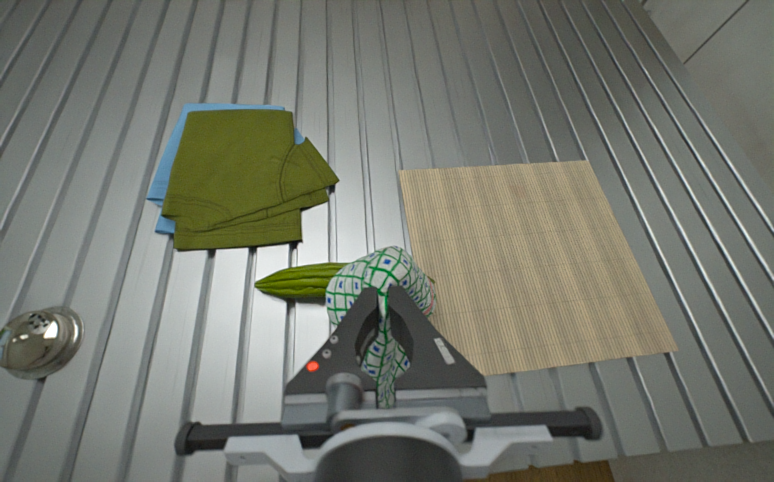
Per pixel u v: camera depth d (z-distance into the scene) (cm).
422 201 39.8
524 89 50.3
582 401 31.6
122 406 28.7
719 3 65.3
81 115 42.0
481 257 37.2
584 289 36.4
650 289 37.3
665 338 34.7
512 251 37.8
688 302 37.0
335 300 24.4
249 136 40.3
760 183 45.6
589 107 50.1
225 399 29.5
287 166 39.1
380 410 11.7
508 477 93.9
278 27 52.4
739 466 60.8
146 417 28.5
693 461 69.3
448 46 53.5
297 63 49.2
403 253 23.8
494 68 52.8
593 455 29.7
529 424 12.9
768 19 58.1
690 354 34.4
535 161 44.3
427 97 48.0
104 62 46.2
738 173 46.1
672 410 31.9
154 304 32.7
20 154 38.8
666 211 43.1
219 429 13.3
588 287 36.6
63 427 27.7
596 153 45.7
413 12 56.8
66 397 28.7
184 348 31.1
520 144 45.9
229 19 52.3
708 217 42.4
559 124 47.6
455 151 44.0
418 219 38.7
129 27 50.7
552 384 33.3
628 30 59.3
